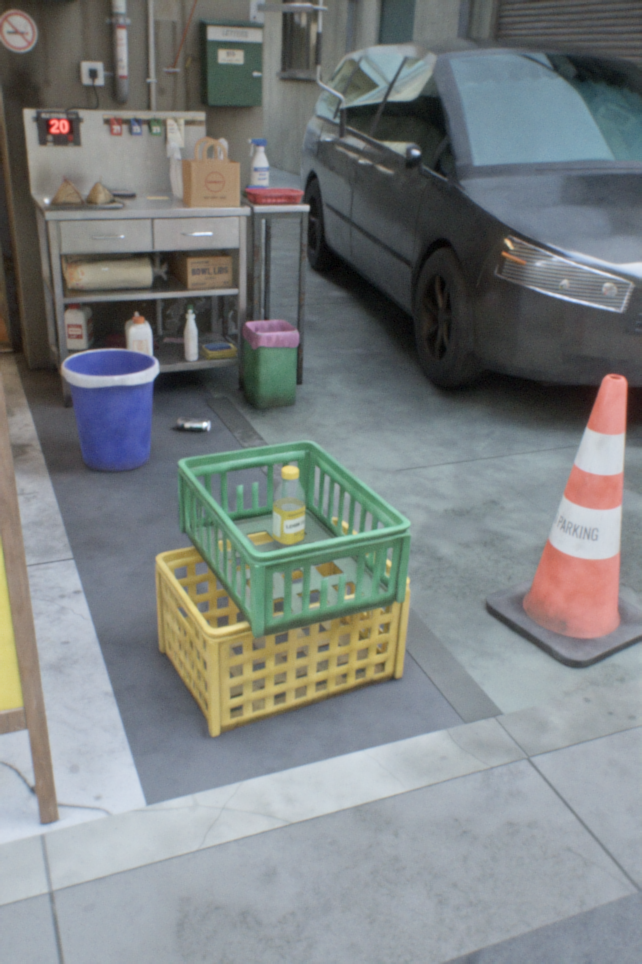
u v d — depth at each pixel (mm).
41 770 1663
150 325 4262
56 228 3393
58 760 1847
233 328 4427
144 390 3061
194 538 2089
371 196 4835
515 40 4727
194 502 2044
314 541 2157
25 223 3865
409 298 4378
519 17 7120
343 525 2248
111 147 3784
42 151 3691
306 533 2192
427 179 4137
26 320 4037
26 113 3611
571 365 3455
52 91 3692
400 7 8877
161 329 4275
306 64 11341
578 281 3325
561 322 3399
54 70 3663
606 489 2163
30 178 3717
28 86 3652
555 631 2291
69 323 3877
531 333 3471
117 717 1974
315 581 1990
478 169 3891
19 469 3134
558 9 6660
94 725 1947
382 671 2154
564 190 3692
